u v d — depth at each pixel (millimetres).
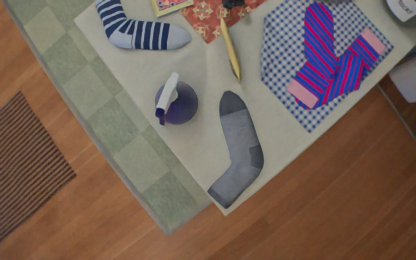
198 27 886
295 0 892
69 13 1807
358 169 1722
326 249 1687
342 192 1713
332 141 1736
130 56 883
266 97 871
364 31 881
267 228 1701
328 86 869
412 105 1748
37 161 1731
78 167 1734
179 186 1723
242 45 883
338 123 1743
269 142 861
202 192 1720
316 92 866
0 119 1748
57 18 1805
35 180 1722
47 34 1798
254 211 1709
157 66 880
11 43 1797
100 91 1767
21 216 1701
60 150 1742
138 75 878
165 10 884
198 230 1703
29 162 1731
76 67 1779
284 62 877
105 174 1730
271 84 873
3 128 1746
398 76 1457
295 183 1719
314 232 1696
